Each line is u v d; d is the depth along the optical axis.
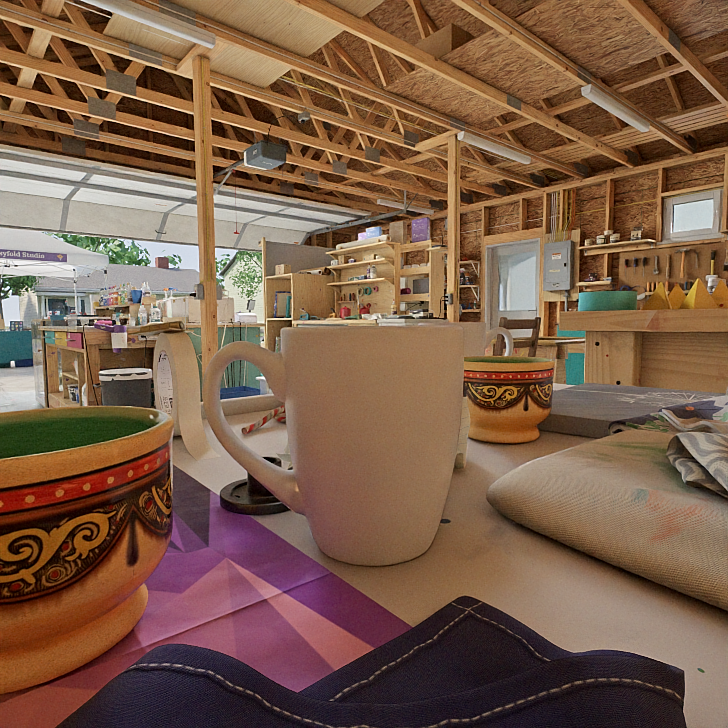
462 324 0.580
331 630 0.166
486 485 0.313
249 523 0.255
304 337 0.197
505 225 7.426
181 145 7.655
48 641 0.142
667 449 0.287
